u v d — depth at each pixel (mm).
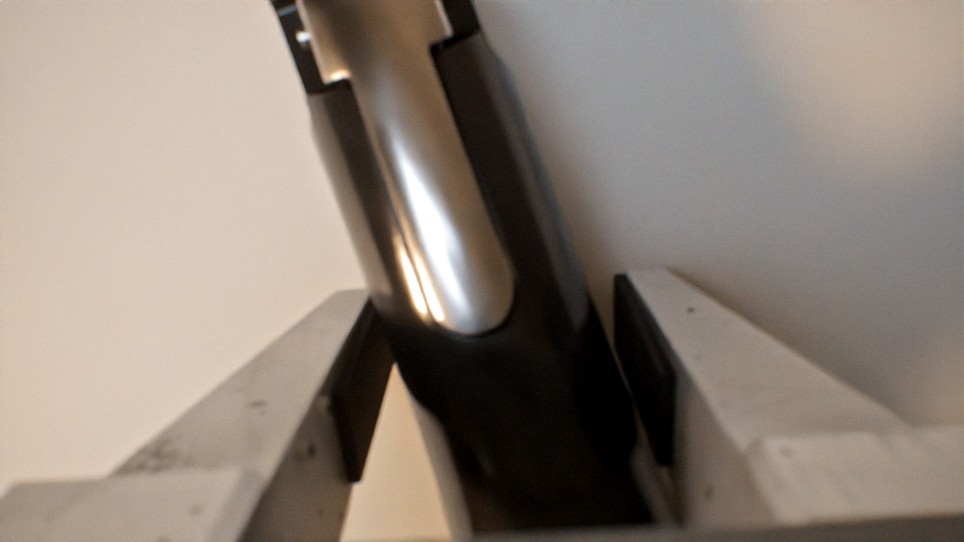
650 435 86
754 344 77
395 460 120
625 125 114
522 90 115
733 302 115
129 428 122
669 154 114
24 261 121
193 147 118
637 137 114
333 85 91
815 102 113
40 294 121
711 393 67
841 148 113
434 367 86
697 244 115
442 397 87
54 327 121
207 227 119
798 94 113
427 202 80
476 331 79
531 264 86
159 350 121
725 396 66
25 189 120
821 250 114
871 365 115
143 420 122
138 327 121
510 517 84
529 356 84
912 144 112
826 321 115
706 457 67
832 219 114
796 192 114
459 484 88
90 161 119
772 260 115
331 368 81
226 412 71
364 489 121
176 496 52
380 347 102
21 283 121
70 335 121
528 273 85
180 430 68
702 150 114
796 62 112
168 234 119
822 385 67
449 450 88
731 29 112
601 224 116
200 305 120
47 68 118
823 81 112
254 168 118
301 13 86
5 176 120
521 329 84
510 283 80
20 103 119
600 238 116
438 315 80
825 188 113
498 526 85
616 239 116
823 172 113
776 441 53
